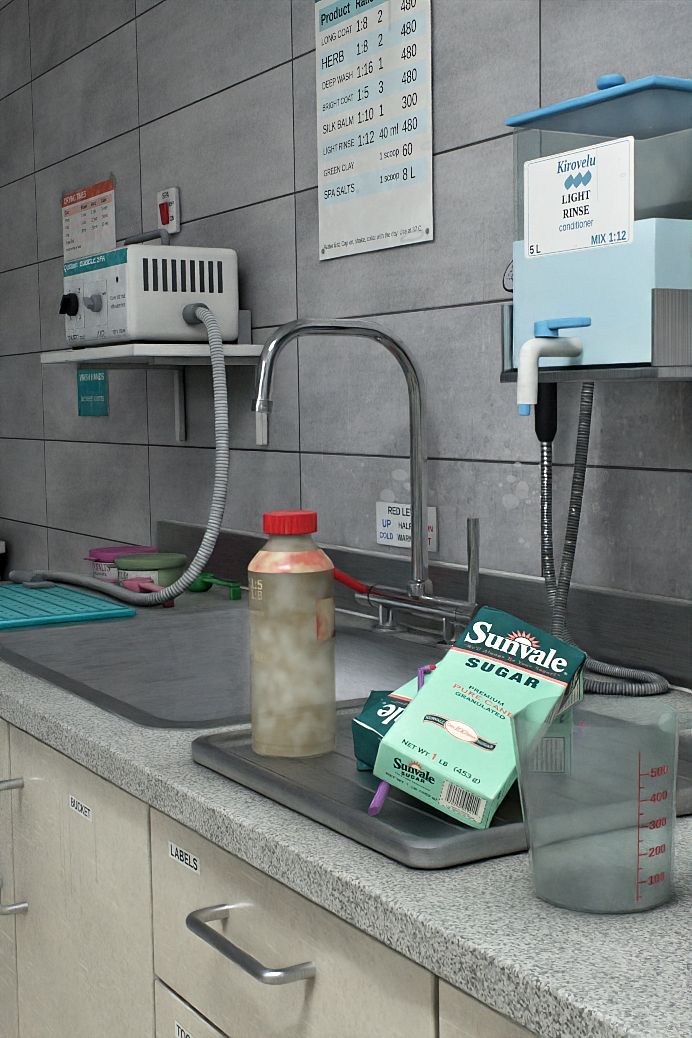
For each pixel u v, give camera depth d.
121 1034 1.357
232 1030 1.144
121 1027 1.356
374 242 2.003
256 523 2.371
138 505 2.802
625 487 1.594
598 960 0.789
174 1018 1.245
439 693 1.042
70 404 3.096
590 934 0.827
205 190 2.466
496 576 1.772
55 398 3.176
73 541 3.128
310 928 1.022
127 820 1.315
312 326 1.725
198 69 2.463
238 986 1.130
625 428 1.588
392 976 0.929
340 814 1.016
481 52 1.776
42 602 2.160
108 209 2.844
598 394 1.624
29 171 3.237
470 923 0.847
